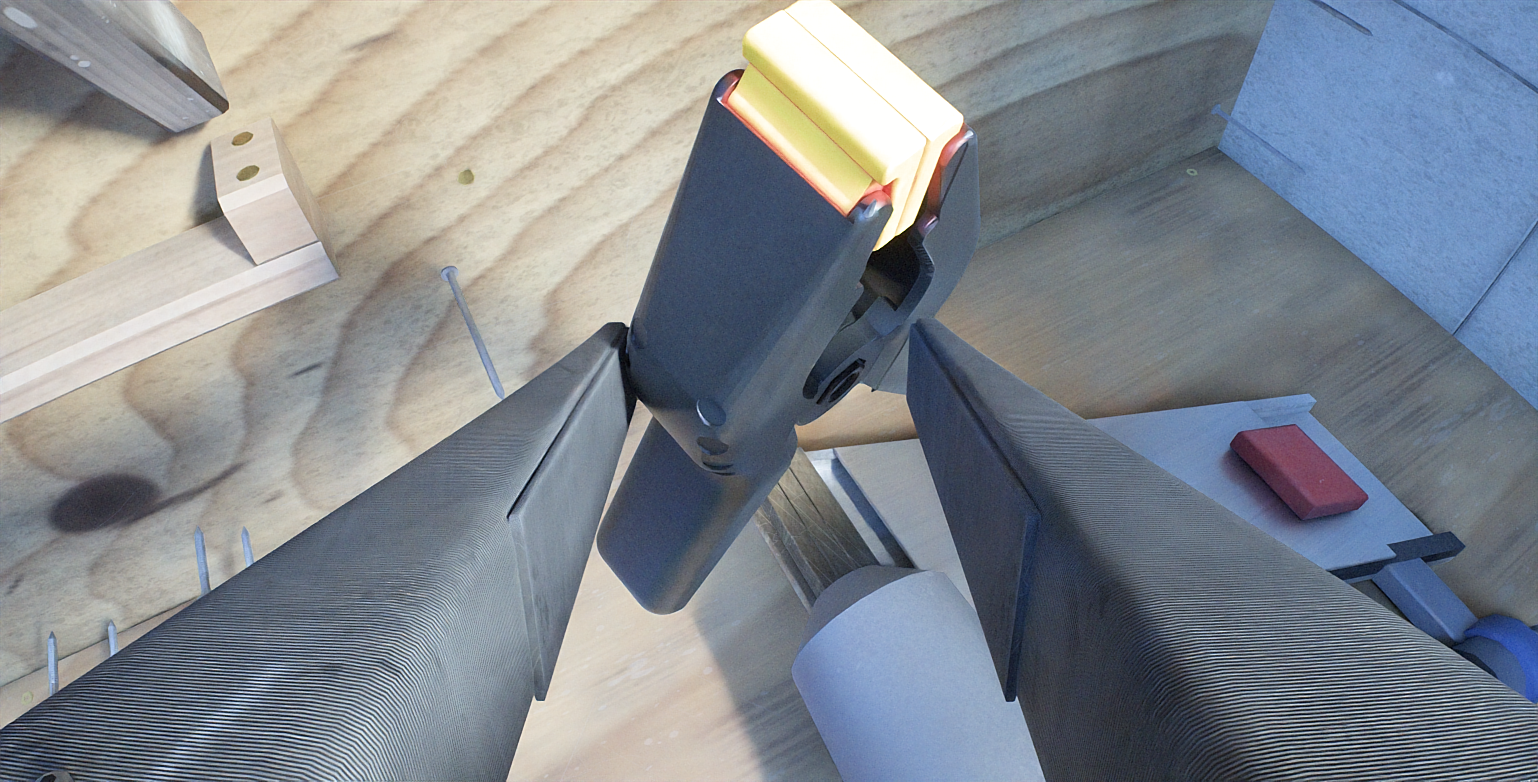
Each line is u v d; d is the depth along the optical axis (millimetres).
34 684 424
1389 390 481
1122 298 537
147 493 393
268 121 289
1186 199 588
